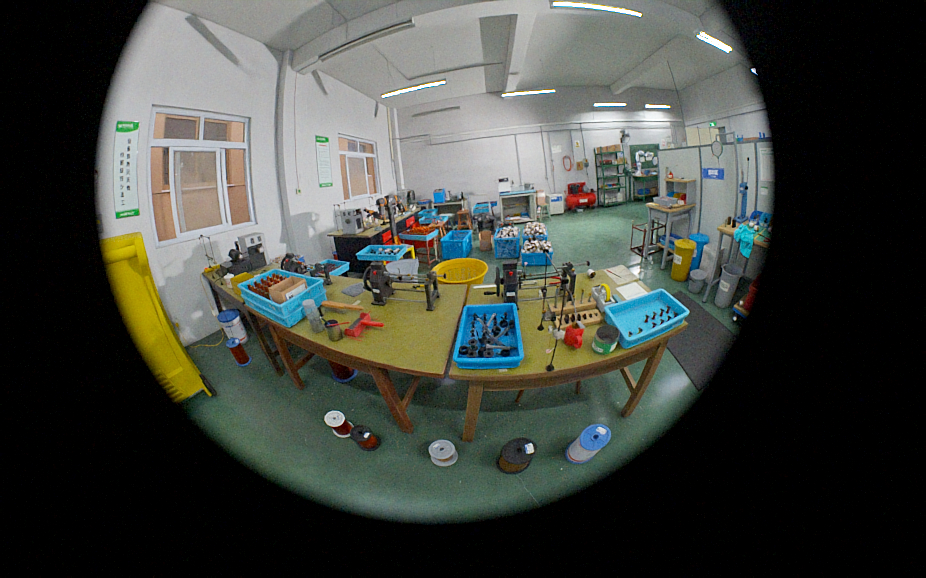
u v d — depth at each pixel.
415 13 2.117
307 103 3.263
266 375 0.913
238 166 3.156
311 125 3.378
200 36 1.097
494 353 0.638
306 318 0.920
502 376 0.528
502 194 5.165
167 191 1.592
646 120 4.709
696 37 0.862
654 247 1.883
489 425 0.678
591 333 0.588
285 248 2.608
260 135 2.334
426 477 0.346
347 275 3.037
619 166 5.186
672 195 1.769
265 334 1.440
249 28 1.705
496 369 0.563
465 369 0.590
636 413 0.317
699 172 1.247
